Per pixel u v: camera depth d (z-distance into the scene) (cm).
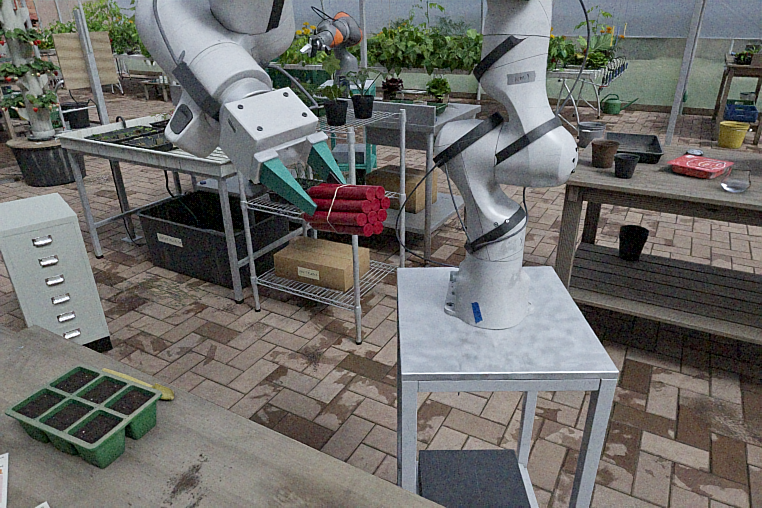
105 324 236.8
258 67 58.6
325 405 208.3
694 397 210.3
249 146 54.6
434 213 331.8
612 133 258.7
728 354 235.7
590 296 233.6
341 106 211.4
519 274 102.5
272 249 308.5
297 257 256.6
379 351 240.7
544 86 88.6
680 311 221.5
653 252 333.4
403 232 262.1
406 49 633.1
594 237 283.7
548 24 85.1
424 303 112.8
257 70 58.2
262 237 297.8
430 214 302.2
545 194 437.1
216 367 230.8
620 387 216.7
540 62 86.2
